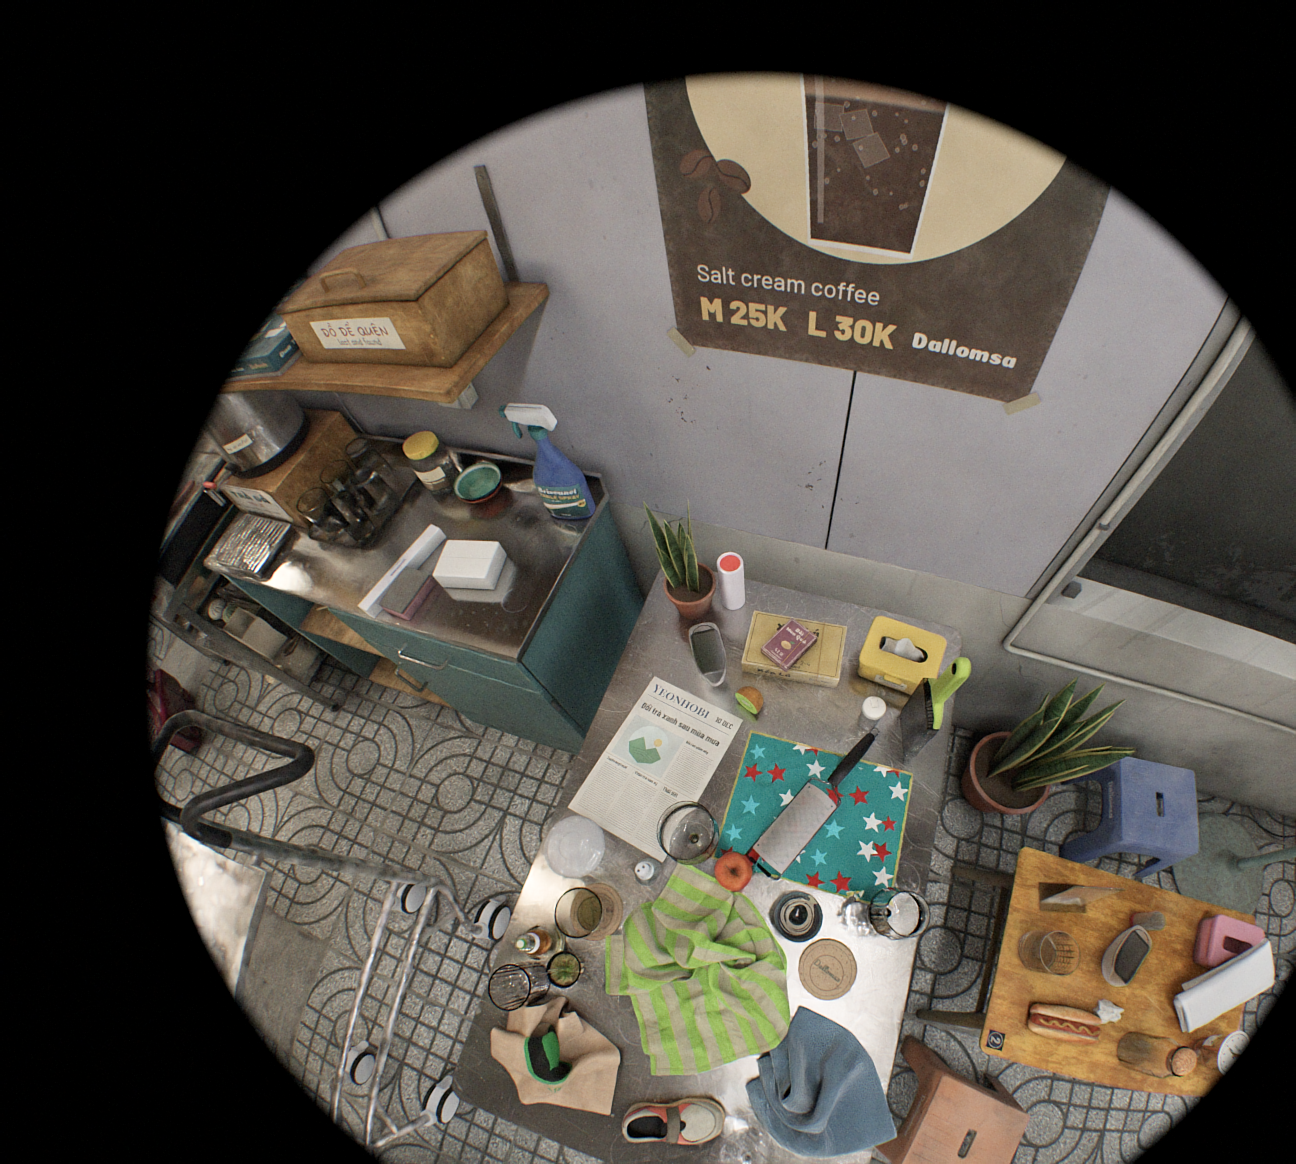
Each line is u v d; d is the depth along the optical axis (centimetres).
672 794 93.3
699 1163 70.2
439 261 59.7
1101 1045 94.7
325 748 174.9
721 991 78.9
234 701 182.9
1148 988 98.8
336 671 187.8
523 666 104.1
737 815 92.1
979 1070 134.2
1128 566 203.8
